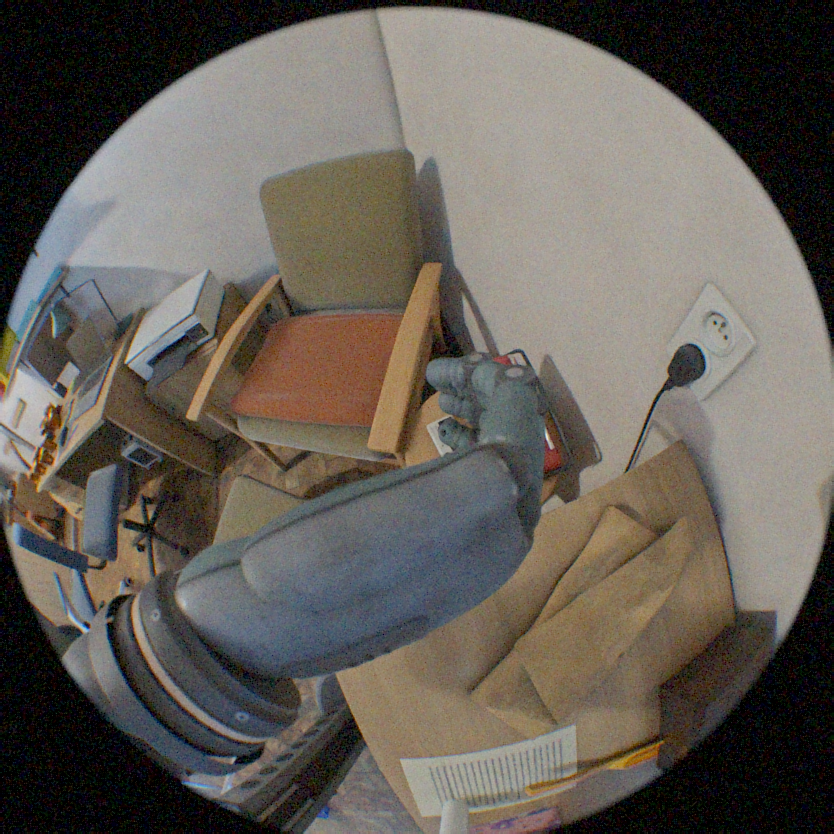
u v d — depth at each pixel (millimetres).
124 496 1231
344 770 333
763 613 99
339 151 730
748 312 122
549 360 587
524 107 229
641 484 246
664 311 242
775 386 112
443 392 137
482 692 176
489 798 114
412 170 623
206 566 50
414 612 60
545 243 417
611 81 80
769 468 130
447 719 179
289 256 860
